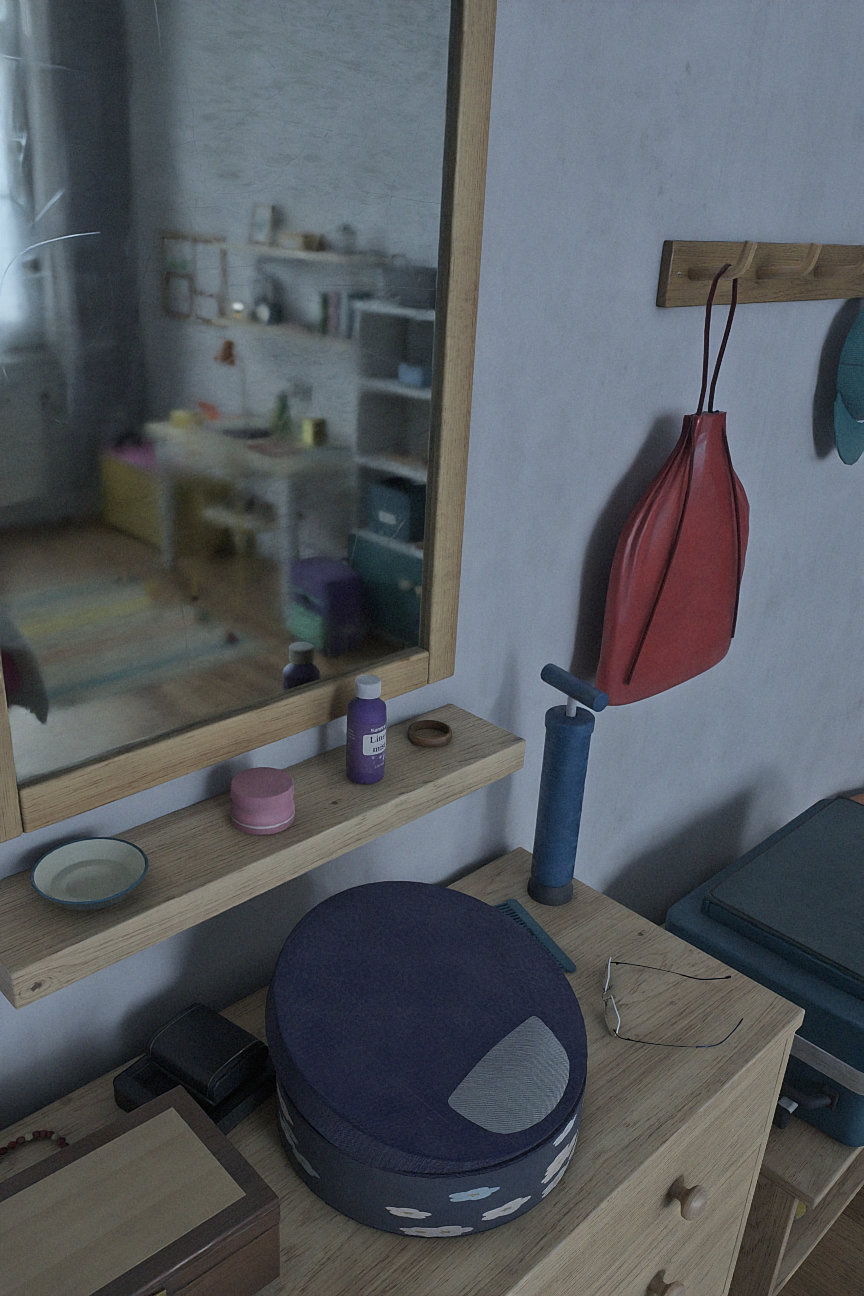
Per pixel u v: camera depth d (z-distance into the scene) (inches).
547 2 41.62
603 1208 37.88
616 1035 45.63
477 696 53.02
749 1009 47.49
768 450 66.02
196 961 45.11
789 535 71.92
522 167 43.57
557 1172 37.89
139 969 42.95
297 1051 36.20
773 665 76.88
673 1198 43.86
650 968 49.77
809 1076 58.13
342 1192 36.33
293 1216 36.77
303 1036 36.75
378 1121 34.92
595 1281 40.53
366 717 42.78
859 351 64.75
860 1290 71.12
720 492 57.29
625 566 53.49
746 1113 47.17
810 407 68.15
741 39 51.01
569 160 45.37
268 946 48.04
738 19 50.35
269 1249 33.56
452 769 45.63
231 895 38.28
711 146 52.05
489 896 54.35
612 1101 42.23
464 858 56.84
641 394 54.59
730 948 60.47
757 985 48.99
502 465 48.71
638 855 71.37
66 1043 41.48
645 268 51.47
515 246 44.76
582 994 47.92
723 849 81.32
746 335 59.91
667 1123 41.32
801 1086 58.69
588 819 64.96
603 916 53.26
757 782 81.78
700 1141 43.88
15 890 36.43
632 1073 43.66
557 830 52.13
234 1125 40.00
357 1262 35.27
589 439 52.71
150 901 36.27
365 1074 36.22
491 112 41.45
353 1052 36.79
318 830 40.80
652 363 54.40
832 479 73.89
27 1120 39.94
